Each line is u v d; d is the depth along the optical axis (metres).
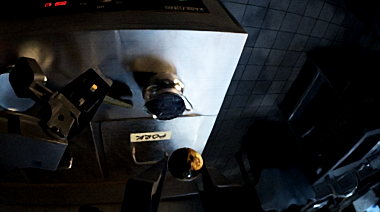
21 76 0.279
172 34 0.438
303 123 2.506
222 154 2.551
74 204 0.726
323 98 1.788
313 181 1.613
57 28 0.382
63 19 0.406
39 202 0.688
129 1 0.485
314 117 2.057
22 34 0.357
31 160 0.218
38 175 0.681
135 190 0.166
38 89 0.293
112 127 0.584
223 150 2.489
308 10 1.387
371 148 1.505
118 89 0.491
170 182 0.852
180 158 0.214
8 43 0.352
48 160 0.232
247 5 1.296
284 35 1.518
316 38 1.592
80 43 0.403
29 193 0.698
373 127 1.175
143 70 0.486
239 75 1.718
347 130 1.359
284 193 1.747
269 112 2.165
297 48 1.633
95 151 0.644
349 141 1.339
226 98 1.876
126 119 0.579
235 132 2.279
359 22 1.536
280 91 1.969
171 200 0.838
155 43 0.445
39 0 0.453
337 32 1.582
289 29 1.486
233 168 2.905
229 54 0.504
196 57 0.492
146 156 0.717
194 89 0.560
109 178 0.777
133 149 0.674
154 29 0.422
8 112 0.209
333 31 1.567
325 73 1.530
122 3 0.474
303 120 2.040
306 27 1.496
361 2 1.032
